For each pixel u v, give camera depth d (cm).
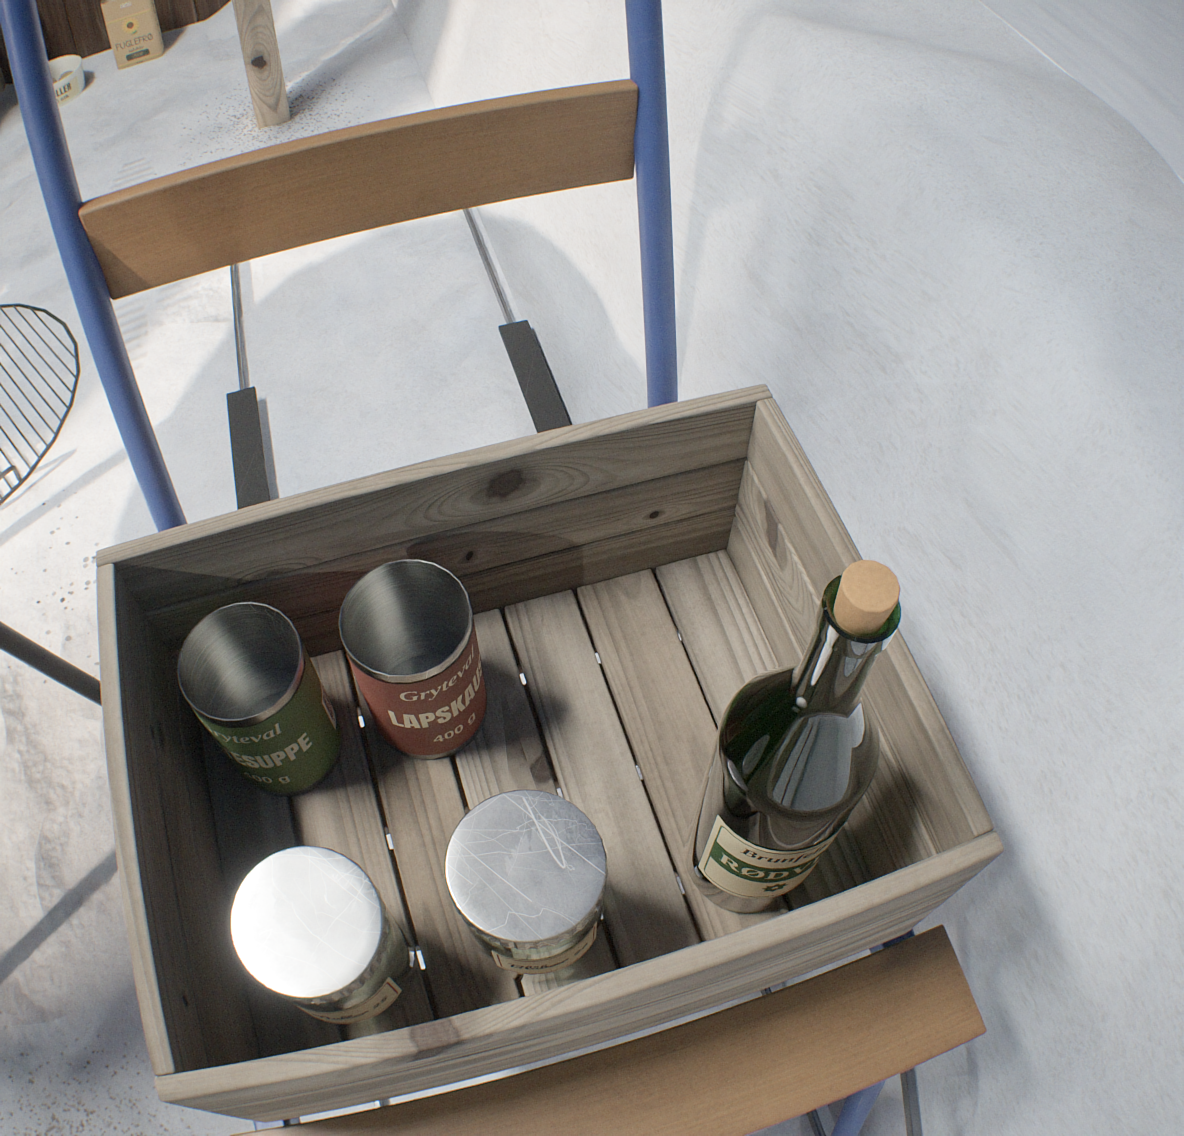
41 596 118.0
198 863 51.9
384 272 151.3
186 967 43.5
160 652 56.5
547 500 59.1
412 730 57.2
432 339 142.7
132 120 183.3
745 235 96.2
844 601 33.4
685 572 68.6
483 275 150.8
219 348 142.4
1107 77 94.8
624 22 113.6
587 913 45.1
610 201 122.4
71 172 53.3
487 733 61.9
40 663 79.8
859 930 46.6
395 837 58.1
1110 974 60.3
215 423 134.0
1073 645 66.0
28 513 125.4
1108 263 70.5
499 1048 43.0
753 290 95.5
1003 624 72.5
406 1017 52.2
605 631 66.0
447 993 53.0
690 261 105.8
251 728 51.0
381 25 202.5
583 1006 39.2
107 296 59.6
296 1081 37.6
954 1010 53.4
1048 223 72.7
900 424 81.0
